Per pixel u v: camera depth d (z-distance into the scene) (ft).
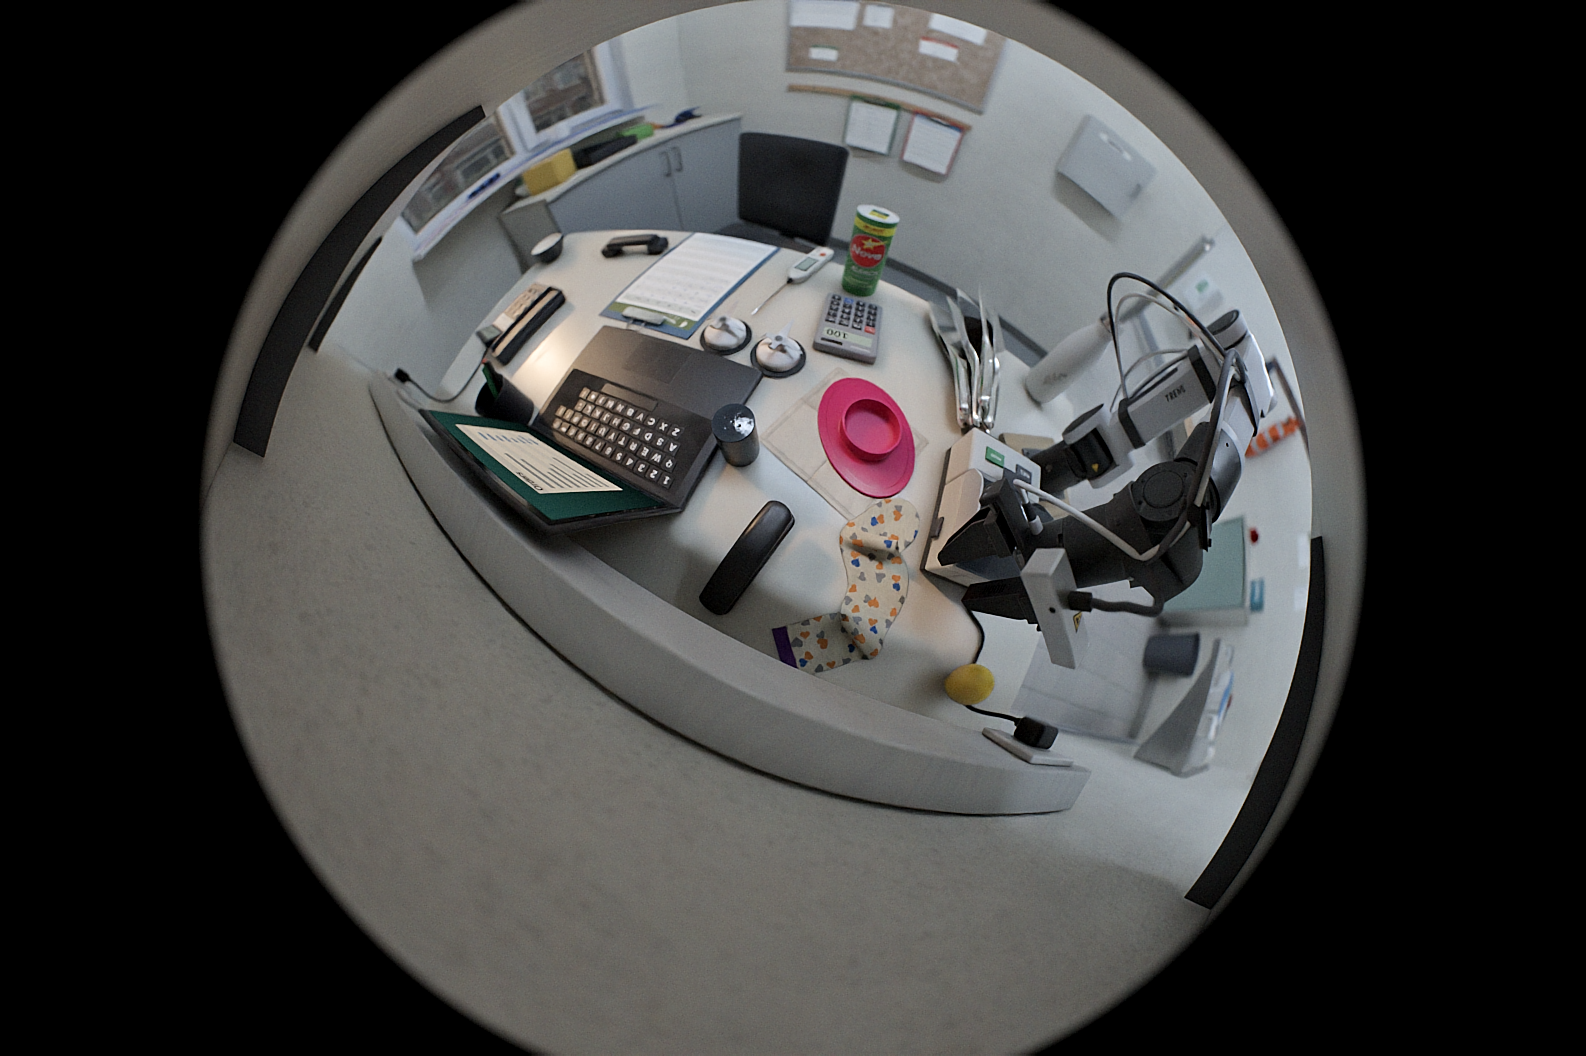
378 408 0.611
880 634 1.257
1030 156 1.165
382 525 0.304
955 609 1.293
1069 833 0.312
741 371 1.401
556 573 0.538
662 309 1.522
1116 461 0.840
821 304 1.564
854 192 3.409
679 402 1.364
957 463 1.227
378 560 0.238
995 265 3.484
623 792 0.287
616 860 0.168
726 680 0.520
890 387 1.472
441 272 1.258
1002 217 2.519
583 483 0.939
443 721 0.169
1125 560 0.392
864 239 1.162
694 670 0.519
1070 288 2.825
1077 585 0.542
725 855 0.249
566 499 0.746
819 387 1.452
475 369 1.446
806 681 0.756
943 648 1.261
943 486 1.320
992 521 0.704
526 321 1.430
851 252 1.300
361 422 0.413
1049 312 3.579
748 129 2.448
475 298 2.011
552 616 0.521
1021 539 0.677
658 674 0.514
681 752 0.461
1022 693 3.469
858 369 1.484
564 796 0.217
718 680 0.518
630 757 0.372
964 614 1.290
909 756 0.496
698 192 3.064
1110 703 3.363
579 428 1.333
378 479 0.379
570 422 1.338
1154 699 2.931
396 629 0.197
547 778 0.226
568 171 1.327
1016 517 0.687
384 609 0.194
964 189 2.419
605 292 1.576
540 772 0.227
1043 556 0.496
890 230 1.074
